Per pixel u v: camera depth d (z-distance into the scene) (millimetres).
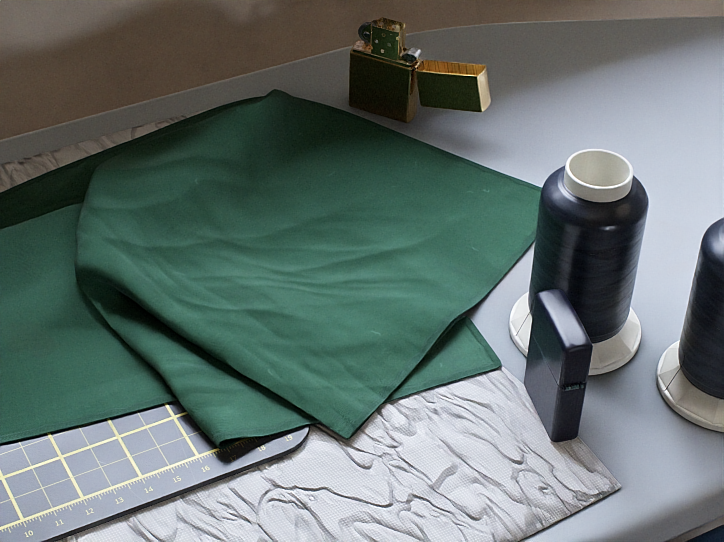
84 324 693
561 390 633
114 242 707
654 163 813
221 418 644
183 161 757
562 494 632
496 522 620
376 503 626
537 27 915
